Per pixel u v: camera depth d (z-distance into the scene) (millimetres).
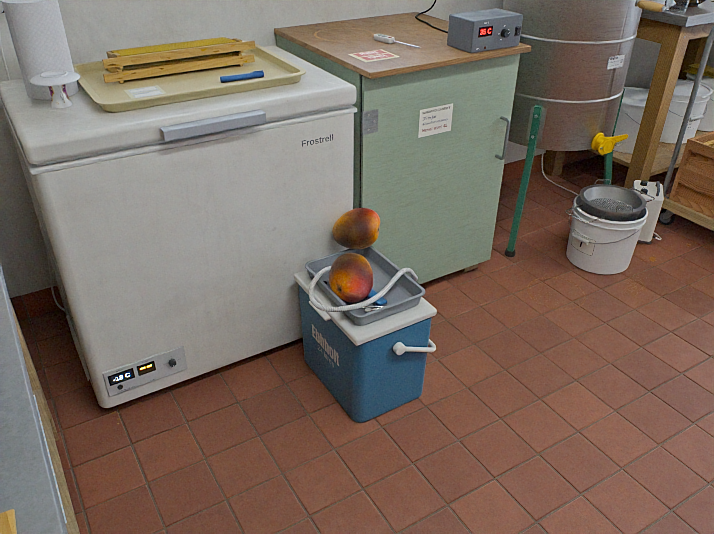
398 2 2405
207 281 1775
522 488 1637
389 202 2052
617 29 2193
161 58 1728
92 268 1575
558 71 2260
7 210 2014
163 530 1525
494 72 2026
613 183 3207
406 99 1892
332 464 1696
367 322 1666
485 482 1653
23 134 1401
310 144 1741
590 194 2525
